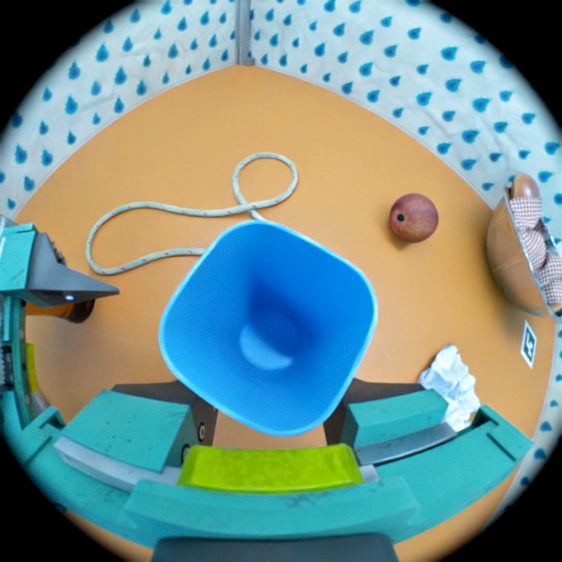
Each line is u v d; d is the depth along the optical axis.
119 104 0.298
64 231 0.230
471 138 0.281
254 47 0.383
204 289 0.082
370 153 0.333
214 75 0.402
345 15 0.209
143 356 0.199
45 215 0.234
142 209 0.252
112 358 0.192
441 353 0.231
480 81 0.170
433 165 0.358
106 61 0.185
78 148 0.288
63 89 0.156
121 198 0.255
